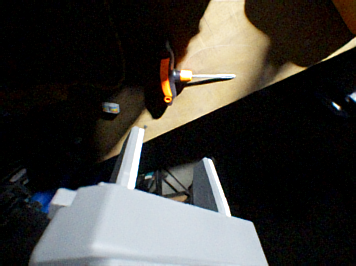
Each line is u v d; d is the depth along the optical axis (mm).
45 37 298
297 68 246
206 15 227
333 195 1480
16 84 389
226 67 266
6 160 2815
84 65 318
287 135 1339
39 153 2416
